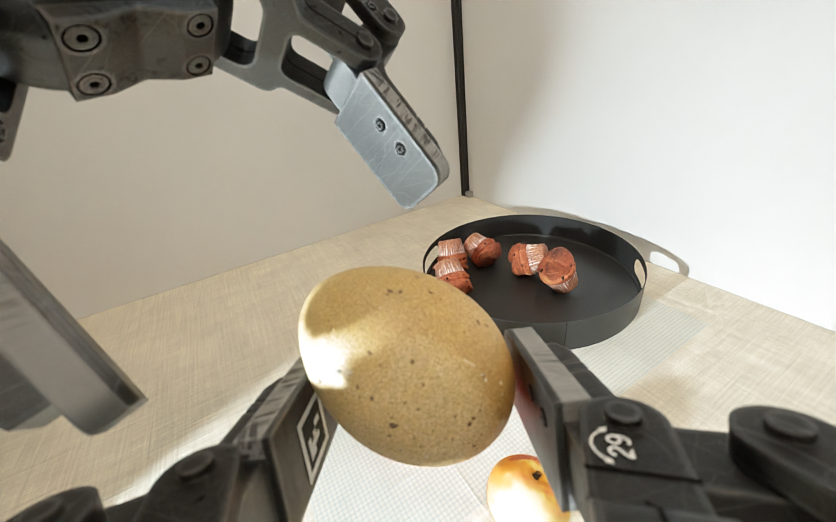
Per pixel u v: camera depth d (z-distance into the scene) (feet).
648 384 1.500
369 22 0.355
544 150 2.728
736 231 1.835
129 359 2.013
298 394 0.246
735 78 1.638
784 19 1.448
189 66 0.288
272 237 2.932
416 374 0.217
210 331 2.162
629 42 1.968
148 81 2.182
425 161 0.326
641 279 2.150
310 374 0.245
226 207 2.670
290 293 2.445
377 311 0.229
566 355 0.272
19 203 2.089
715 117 1.751
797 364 1.507
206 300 2.485
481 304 2.099
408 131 0.322
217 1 0.266
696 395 1.431
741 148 1.705
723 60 1.653
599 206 2.479
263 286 2.569
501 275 2.349
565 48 2.303
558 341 1.684
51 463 1.478
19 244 2.155
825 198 1.519
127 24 0.231
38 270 2.246
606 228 2.490
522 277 2.301
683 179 1.966
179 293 2.613
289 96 2.611
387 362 0.217
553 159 2.683
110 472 1.414
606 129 2.249
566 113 2.456
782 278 1.737
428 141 0.332
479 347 0.239
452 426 0.223
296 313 2.230
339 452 1.381
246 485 0.183
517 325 1.675
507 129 2.989
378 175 0.374
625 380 1.529
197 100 2.340
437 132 3.369
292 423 0.231
